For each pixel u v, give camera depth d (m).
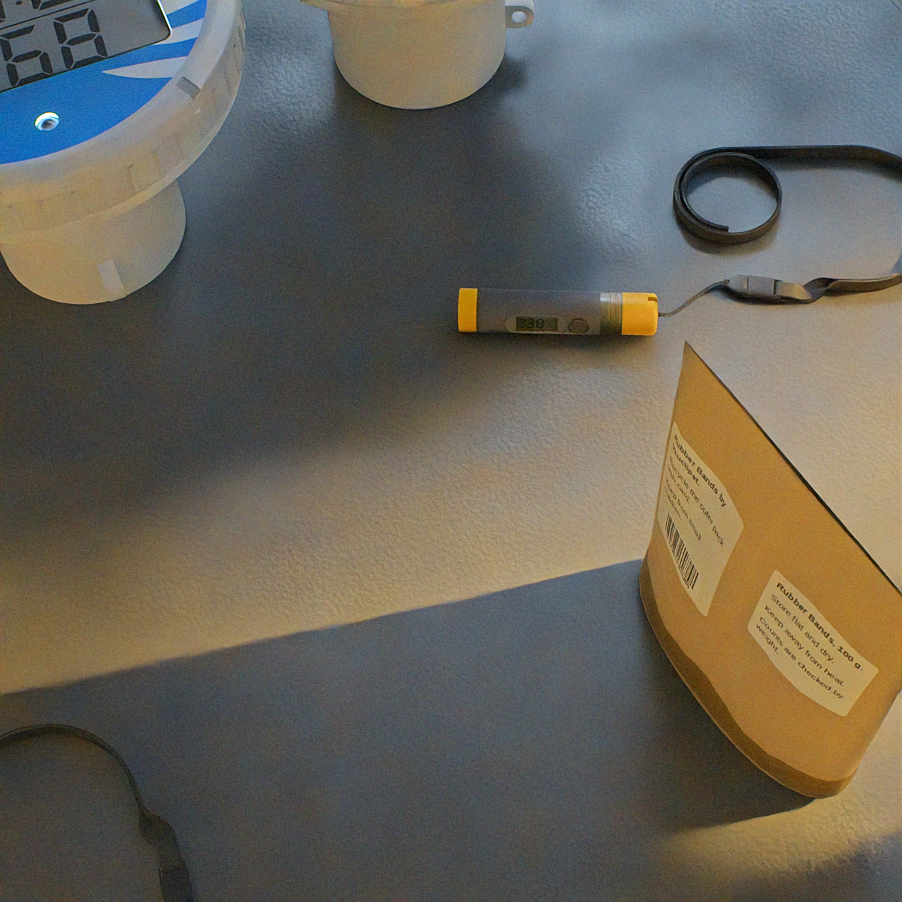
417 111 0.662
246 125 0.661
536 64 0.673
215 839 0.515
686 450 0.457
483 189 0.641
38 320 0.617
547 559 0.560
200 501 0.576
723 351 0.600
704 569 0.474
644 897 0.501
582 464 0.578
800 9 0.683
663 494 0.490
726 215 0.631
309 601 0.555
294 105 0.666
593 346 0.603
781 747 0.494
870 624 0.412
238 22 0.532
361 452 0.583
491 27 0.643
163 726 0.534
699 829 0.511
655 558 0.525
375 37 0.628
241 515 0.572
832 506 0.566
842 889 0.501
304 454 0.584
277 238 0.632
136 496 0.577
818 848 0.507
